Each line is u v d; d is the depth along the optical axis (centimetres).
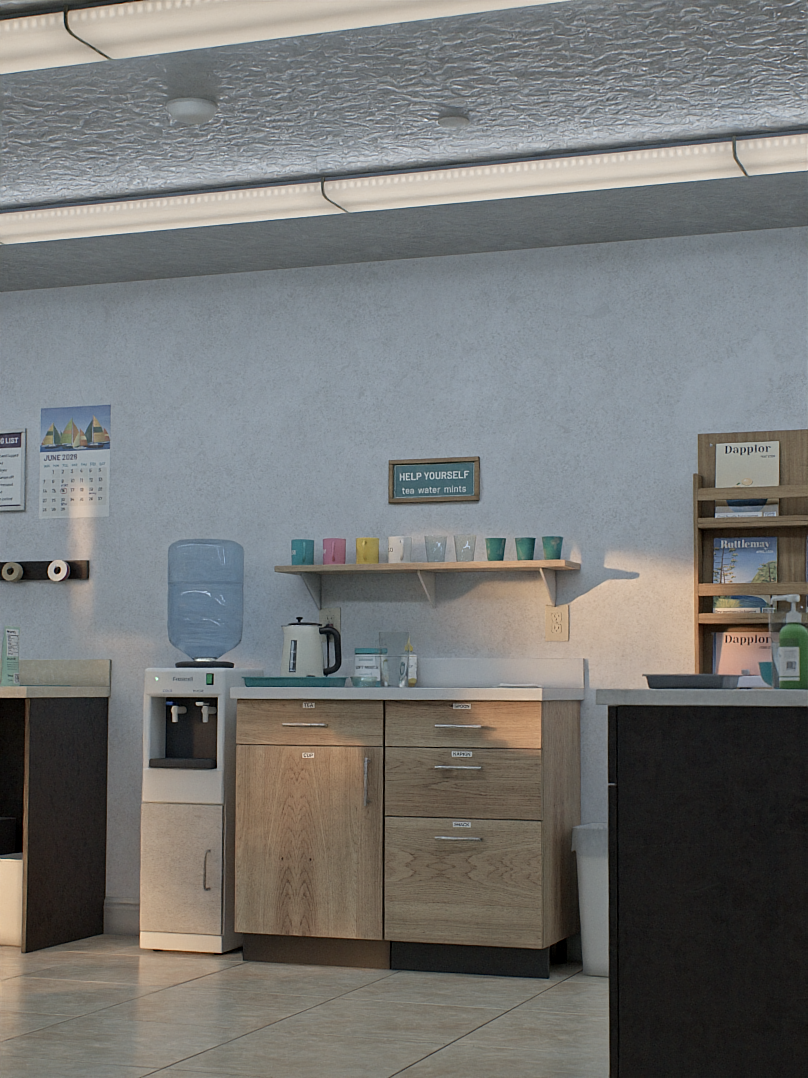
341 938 597.4
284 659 630.0
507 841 573.1
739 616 592.3
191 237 621.3
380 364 651.8
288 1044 466.6
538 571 626.5
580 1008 520.4
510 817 573.3
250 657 661.5
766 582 595.8
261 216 570.7
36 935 630.0
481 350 639.1
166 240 625.6
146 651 676.2
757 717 339.6
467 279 642.7
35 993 542.6
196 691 626.4
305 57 443.2
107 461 687.1
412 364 647.6
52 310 700.1
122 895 672.7
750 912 337.6
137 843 672.1
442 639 636.7
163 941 624.7
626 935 345.2
